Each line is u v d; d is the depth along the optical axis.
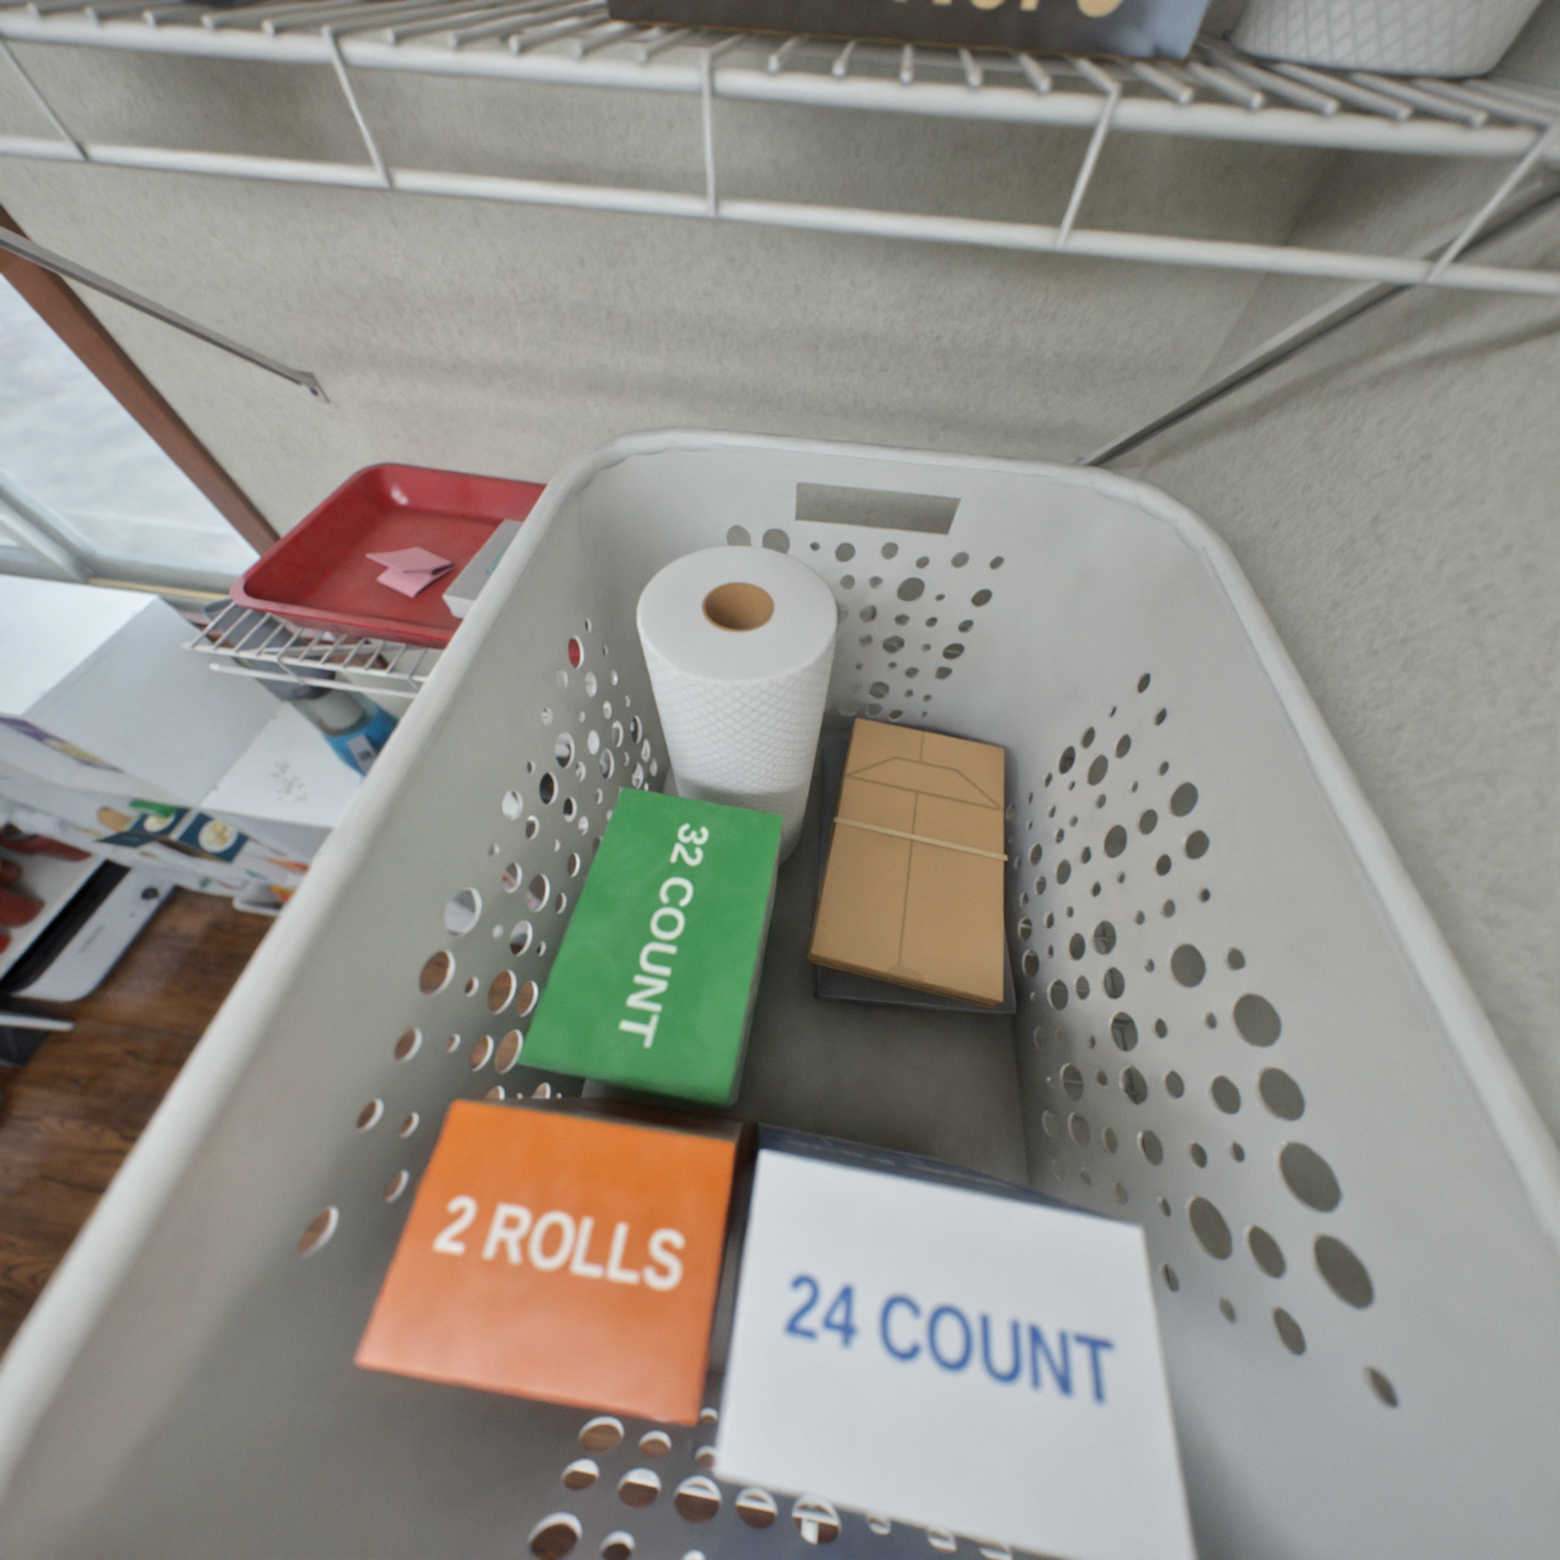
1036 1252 0.182
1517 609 0.243
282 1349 0.190
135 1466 0.150
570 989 0.253
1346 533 0.329
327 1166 0.203
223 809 1.060
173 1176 0.156
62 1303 0.138
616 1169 0.198
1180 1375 0.259
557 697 0.345
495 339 0.545
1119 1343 0.170
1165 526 0.360
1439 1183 0.184
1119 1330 0.172
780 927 0.485
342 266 0.511
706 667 0.271
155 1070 1.590
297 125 0.435
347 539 0.647
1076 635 0.437
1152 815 0.469
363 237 0.490
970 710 0.550
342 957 0.204
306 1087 0.193
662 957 0.263
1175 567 0.356
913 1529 0.246
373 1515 0.203
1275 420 0.396
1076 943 0.559
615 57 0.382
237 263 0.522
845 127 0.394
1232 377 0.359
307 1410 0.198
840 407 0.551
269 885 1.803
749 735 0.306
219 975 1.734
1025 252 0.435
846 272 0.462
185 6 0.235
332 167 0.237
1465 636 0.261
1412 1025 0.199
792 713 0.304
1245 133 0.193
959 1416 0.161
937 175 0.407
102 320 0.585
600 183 0.438
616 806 0.306
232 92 0.425
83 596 0.942
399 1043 1.648
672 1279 0.182
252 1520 0.175
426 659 1.022
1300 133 0.191
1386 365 0.319
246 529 0.790
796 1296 0.174
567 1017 0.247
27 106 0.449
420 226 0.478
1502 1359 0.164
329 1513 0.194
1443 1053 0.189
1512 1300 0.164
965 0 0.220
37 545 0.977
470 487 0.672
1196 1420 0.247
